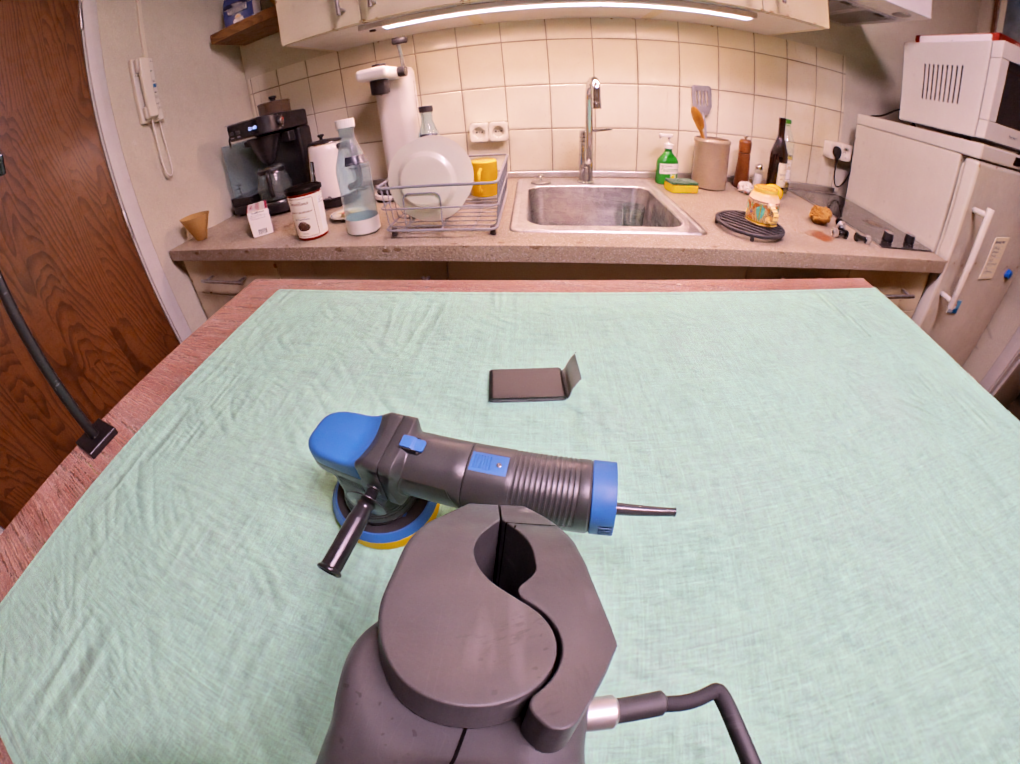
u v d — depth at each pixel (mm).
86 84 675
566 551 96
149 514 275
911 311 443
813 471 206
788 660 80
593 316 523
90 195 757
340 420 278
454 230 757
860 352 298
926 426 150
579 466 203
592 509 178
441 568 90
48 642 104
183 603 194
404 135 1123
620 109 1015
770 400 304
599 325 501
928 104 318
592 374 417
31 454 519
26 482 479
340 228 940
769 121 844
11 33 396
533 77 1049
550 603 71
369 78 948
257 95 1325
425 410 407
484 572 117
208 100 1141
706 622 141
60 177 654
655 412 343
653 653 137
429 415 399
